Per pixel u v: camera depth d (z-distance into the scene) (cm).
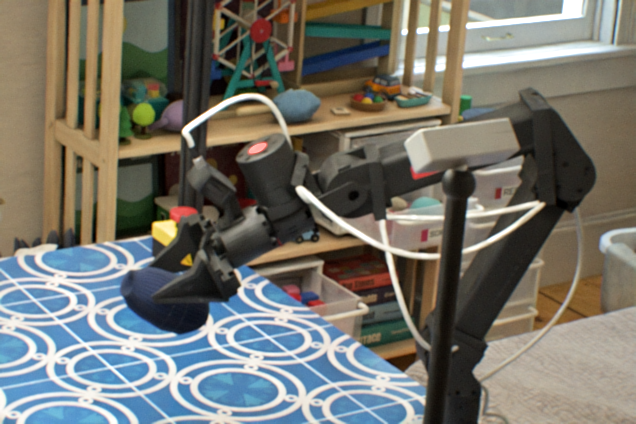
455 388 205.3
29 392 215.5
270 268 404.0
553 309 491.0
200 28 258.4
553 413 311.4
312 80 424.4
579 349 340.0
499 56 470.0
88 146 374.3
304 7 408.6
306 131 394.7
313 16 410.9
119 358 226.7
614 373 329.2
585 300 498.9
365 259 440.1
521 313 486.6
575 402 313.2
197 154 192.9
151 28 392.6
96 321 237.3
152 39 393.5
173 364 226.2
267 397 219.1
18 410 210.7
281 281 449.9
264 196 195.3
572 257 509.6
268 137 197.4
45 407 212.0
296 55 413.0
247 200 416.9
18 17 384.1
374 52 424.9
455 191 138.1
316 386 223.1
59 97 384.9
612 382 326.2
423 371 327.1
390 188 196.8
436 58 421.8
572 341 343.6
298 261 409.4
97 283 249.9
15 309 239.1
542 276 504.9
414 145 136.0
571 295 216.5
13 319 235.9
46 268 253.8
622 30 491.3
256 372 225.7
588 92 493.7
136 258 260.0
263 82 397.2
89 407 212.9
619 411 309.9
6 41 384.3
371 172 195.0
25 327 233.7
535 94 200.4
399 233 405.2
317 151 416.7
